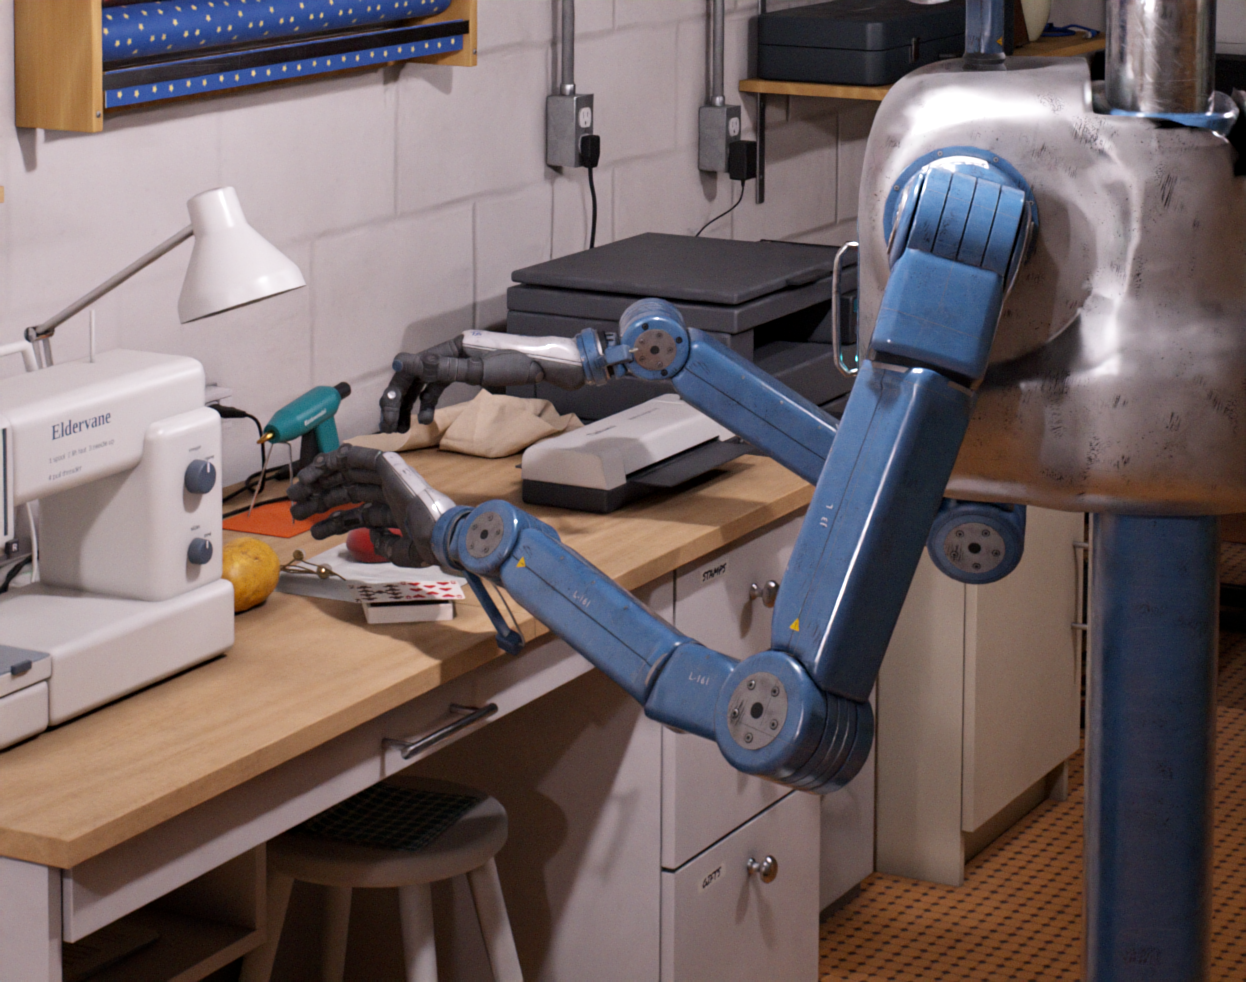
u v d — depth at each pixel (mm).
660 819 3748
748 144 5074
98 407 3049
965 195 2940
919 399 2892
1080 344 3056
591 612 3065
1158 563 3108
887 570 2890
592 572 3098
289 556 3606
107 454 3065
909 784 4649
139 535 3125
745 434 3631
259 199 4028
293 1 3921
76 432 3020
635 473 3885
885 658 4650
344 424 4228
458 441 4101
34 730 2941
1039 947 4401
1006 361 3084
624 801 3767
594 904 3798
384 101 4274
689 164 5076
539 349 3600
